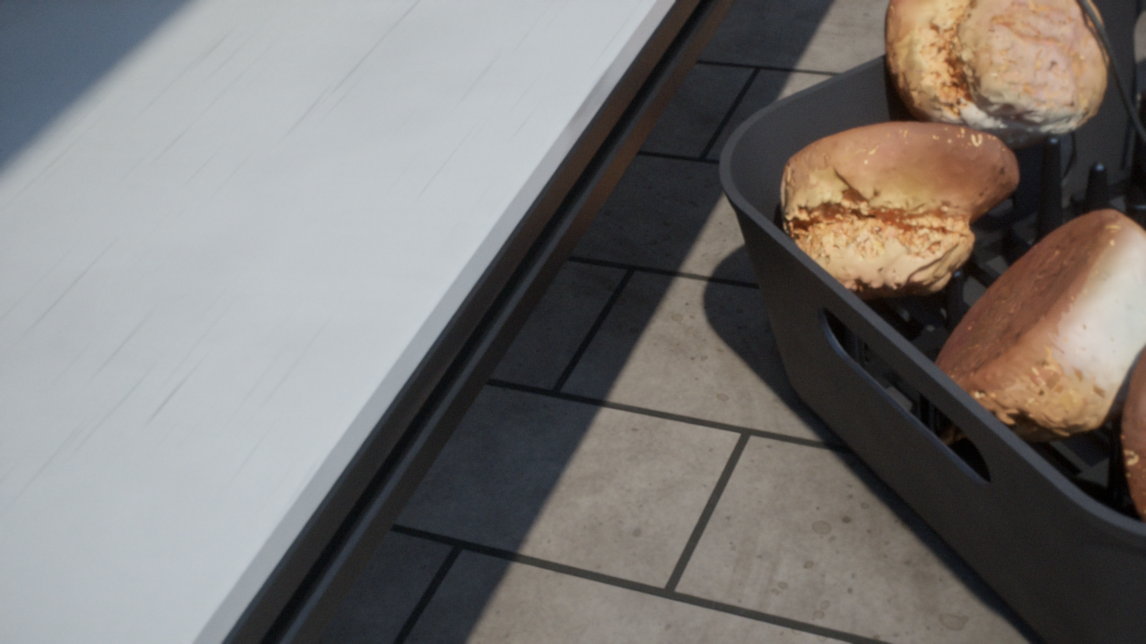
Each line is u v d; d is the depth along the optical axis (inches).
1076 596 21.36
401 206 19.59
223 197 20.42
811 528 26.55
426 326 17.91
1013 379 22.60
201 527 15.80
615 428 29.19
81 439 17.15
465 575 27.01
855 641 24.62
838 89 27.79
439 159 20.27
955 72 26.60
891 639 24.54
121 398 17.59
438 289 18.17
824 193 25.48
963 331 25.27
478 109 21.06
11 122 22.91
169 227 20.09
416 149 20.55
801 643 24.76
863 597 25.26
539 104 20.90
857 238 25.55
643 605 25.87
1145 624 20.44
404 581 27.14
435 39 22.73
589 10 22.65
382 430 17.35
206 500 16.09
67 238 20.28
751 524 26.84
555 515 27.75
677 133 36.38
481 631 26.01
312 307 18.30
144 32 24.42
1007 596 23.95
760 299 31.35
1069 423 22.66
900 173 25.07
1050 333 22.29
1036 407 22.68
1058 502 20.15
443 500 28.49
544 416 29.76
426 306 17.96
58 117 22.79
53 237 20.35
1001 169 25.49
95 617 15.09
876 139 25.03
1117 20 29.94
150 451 16.81
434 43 22.64
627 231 33.80
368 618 26.63
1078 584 21.05
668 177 35.09
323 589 16.73
